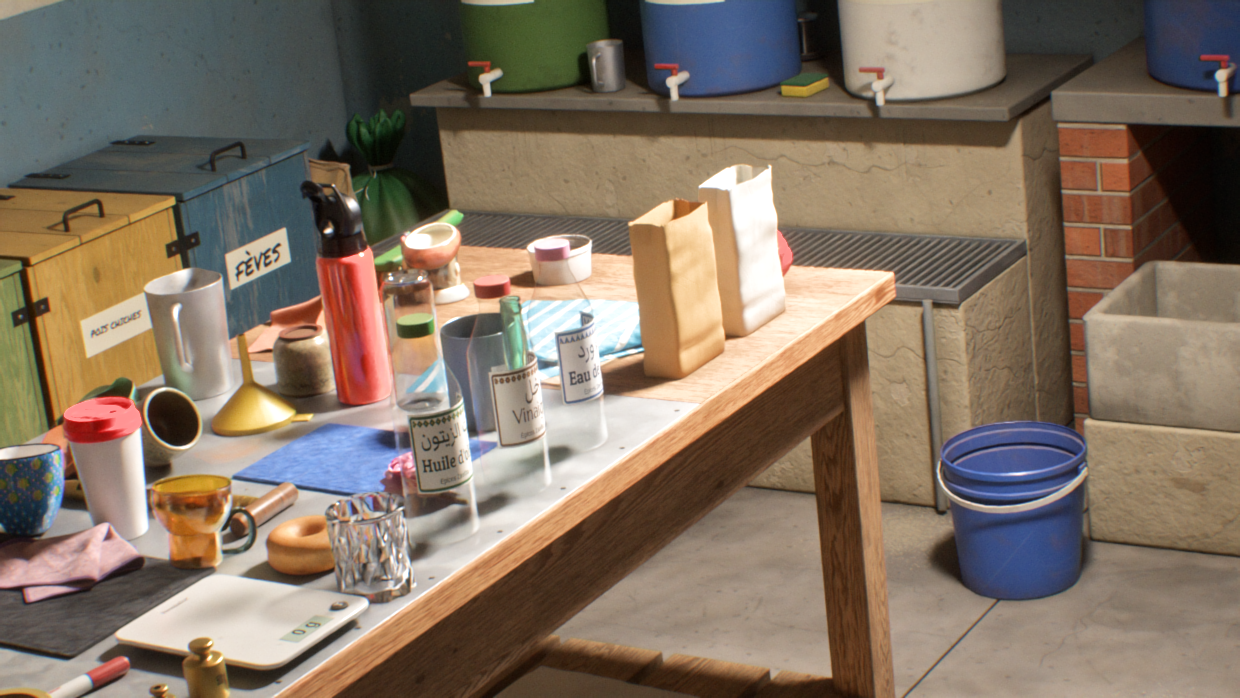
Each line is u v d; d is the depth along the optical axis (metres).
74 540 2.755
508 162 5.522
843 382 3.442
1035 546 4.340
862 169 5.057
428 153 6.142
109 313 4.802
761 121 5.146
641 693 3.614
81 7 5.409
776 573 4.622
